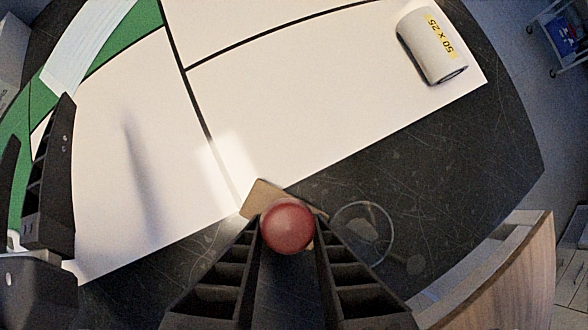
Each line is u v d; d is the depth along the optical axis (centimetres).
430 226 17.8
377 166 18.0
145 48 17.8
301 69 18.2
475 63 19.5
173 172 17.0
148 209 16.6
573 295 52.6
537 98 118.9
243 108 17.7
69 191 8.6
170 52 17.9
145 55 17.7
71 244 7.4
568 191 114.5
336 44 18.6
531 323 19.2
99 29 17.4
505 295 19.4
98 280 15.8
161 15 18.2
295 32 18.6
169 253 16.6
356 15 19.1
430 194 18.1
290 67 18.2
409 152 18.3
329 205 17.6
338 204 17.6
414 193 18.0
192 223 16.7
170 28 18.1
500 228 29.8
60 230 6.9
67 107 10.2
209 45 18.1
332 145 17.8
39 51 17.4
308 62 18.3
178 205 16.8
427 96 18.7
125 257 16.1
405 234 17.7
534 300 19.6
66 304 5.7
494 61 20.0
